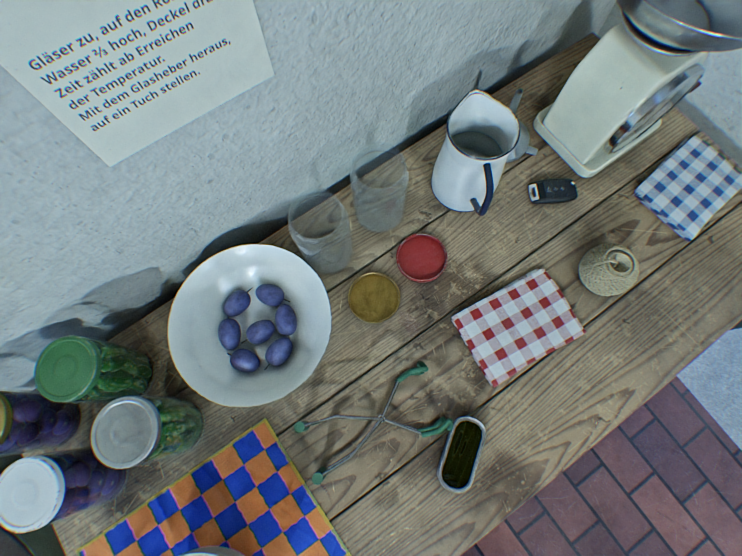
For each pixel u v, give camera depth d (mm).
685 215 675
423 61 608
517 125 564
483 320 635
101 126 386
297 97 515
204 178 534
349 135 652
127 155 431
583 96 607
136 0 317
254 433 612
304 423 566
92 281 565
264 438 610
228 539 573
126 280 610
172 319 598
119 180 453
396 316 655
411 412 614
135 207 501
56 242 469
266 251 627
